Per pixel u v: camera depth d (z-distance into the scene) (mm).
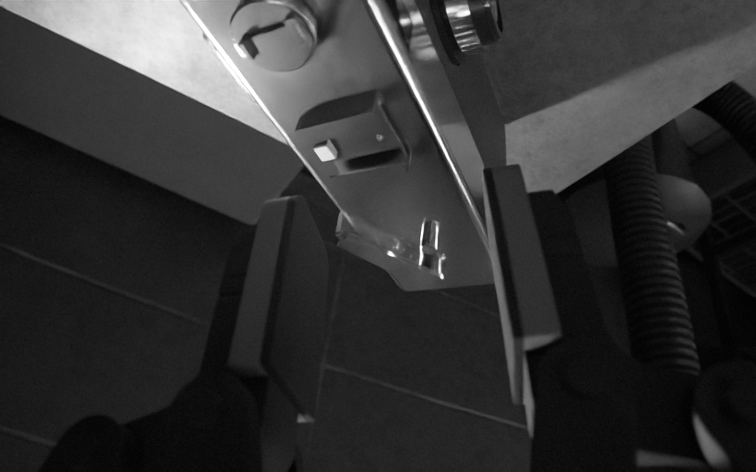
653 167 762
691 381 64
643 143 781
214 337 85
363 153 125
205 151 630
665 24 161
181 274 698
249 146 613
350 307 820
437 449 787
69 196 658
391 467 733
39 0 183
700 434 57
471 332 932
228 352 83
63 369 568
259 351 77
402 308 874
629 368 62
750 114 877
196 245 728
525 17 168
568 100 193
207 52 196
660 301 625
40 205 632
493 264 101
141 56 201
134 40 195
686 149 1343
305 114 118
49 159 664
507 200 87
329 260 839
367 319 827
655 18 160
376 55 102
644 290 643
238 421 69
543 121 204
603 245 1018
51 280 602
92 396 572
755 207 1310
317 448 690
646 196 718
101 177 694
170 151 637
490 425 862
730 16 154
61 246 626
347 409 739
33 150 656
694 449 58
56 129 628
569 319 74
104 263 647
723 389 58
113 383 591
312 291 100
